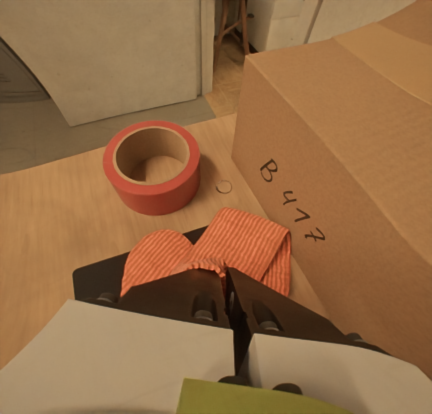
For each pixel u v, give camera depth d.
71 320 0.051
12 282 0.227
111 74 1.335
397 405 0.052
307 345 0.058
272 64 0.192
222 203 0.280
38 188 0.280
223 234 0.244
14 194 0.275
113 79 1.364
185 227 0.263
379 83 0.187
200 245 0.240
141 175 0.295
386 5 0.424
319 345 0.059
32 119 1.551
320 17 0.528
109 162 0.244
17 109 1.588
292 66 0.192
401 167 0.144
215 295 0.082
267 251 0.229
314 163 0.168
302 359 0.054
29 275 0.230
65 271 0.234
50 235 0.252
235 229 0.242
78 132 1.506
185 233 0.255
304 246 0.221
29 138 1.468
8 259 0.237
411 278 0.126
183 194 0.252
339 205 0.159
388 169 0.142
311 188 0.181
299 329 0.068
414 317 0.135
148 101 1.576
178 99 1.645
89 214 0.266
